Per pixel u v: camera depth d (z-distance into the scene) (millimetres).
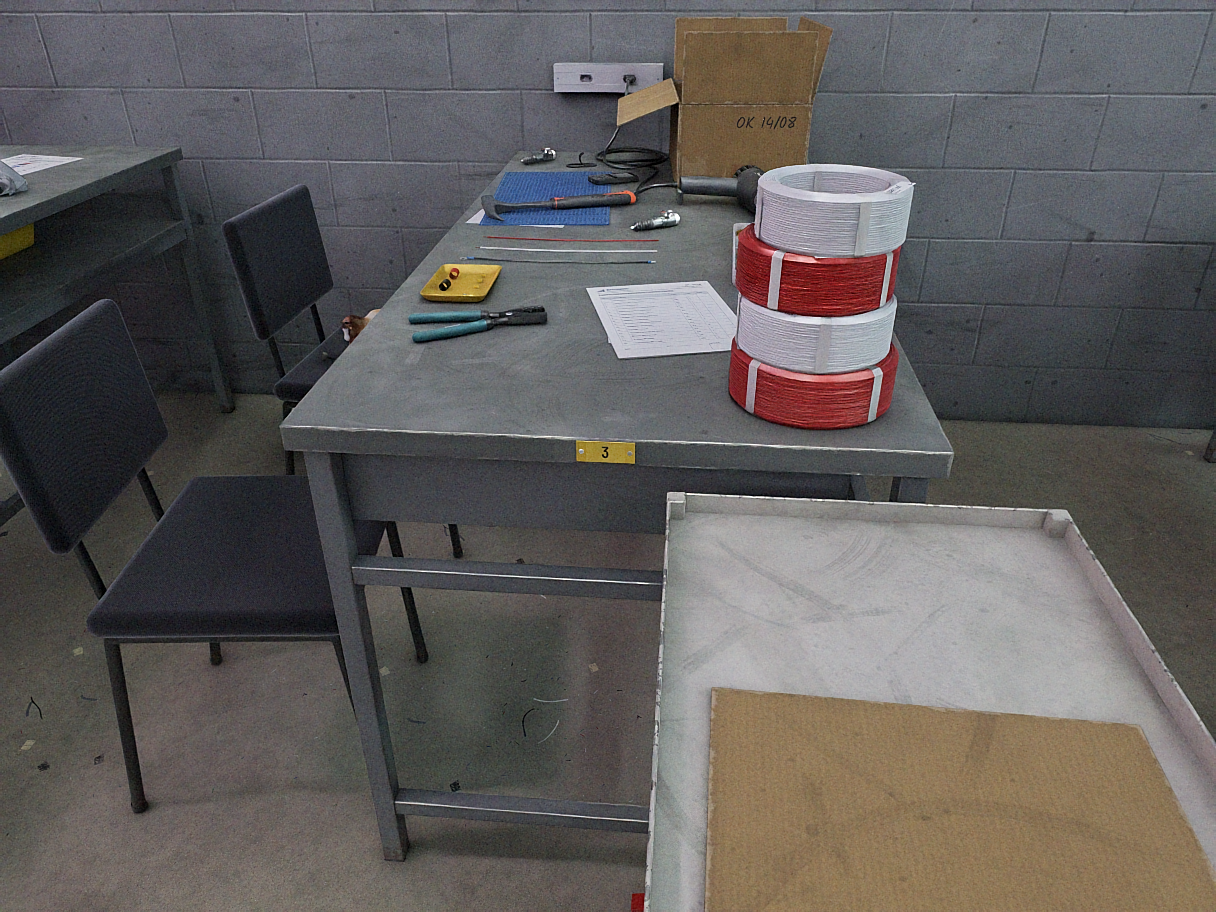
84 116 2683
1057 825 666
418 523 2407
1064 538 994
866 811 678
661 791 703
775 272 994
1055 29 2324
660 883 634
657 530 1170
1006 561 960
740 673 815
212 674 1913
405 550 2300
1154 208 2520
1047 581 929
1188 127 2409
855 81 2431
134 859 1526
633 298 1454
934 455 1018
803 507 1029
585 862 1515
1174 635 1999
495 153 2621
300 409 1121
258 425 2907
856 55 2399
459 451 1077
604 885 1478
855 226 947
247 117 2638
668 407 1118
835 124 2491
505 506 1174
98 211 2830
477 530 2377
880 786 698
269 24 2503
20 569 2242
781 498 1026
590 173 2249
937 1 2318
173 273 2913
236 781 1667
